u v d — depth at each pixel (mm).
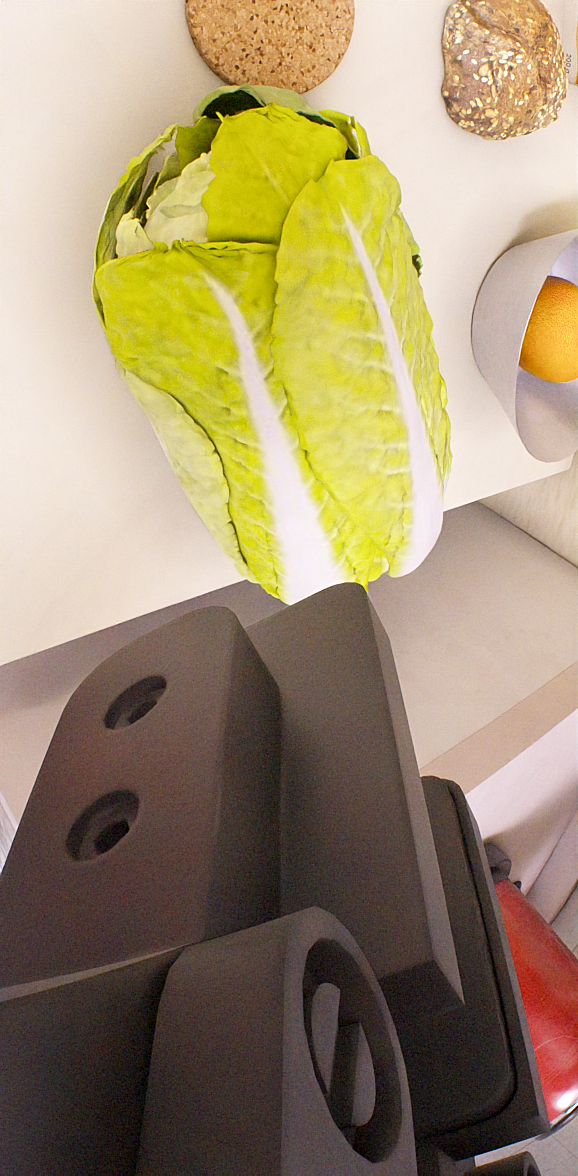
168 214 243
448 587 654
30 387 313
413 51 331
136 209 273
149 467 379
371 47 316
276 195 216
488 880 63
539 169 443
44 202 269
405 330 267
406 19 315
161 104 274
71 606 391
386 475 290
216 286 227
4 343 293
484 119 361
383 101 341
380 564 349
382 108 343
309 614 64
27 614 375
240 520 306
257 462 276
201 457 277
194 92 280
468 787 466
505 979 51
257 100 233
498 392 466
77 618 398
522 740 506
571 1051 419
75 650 531
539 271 403
